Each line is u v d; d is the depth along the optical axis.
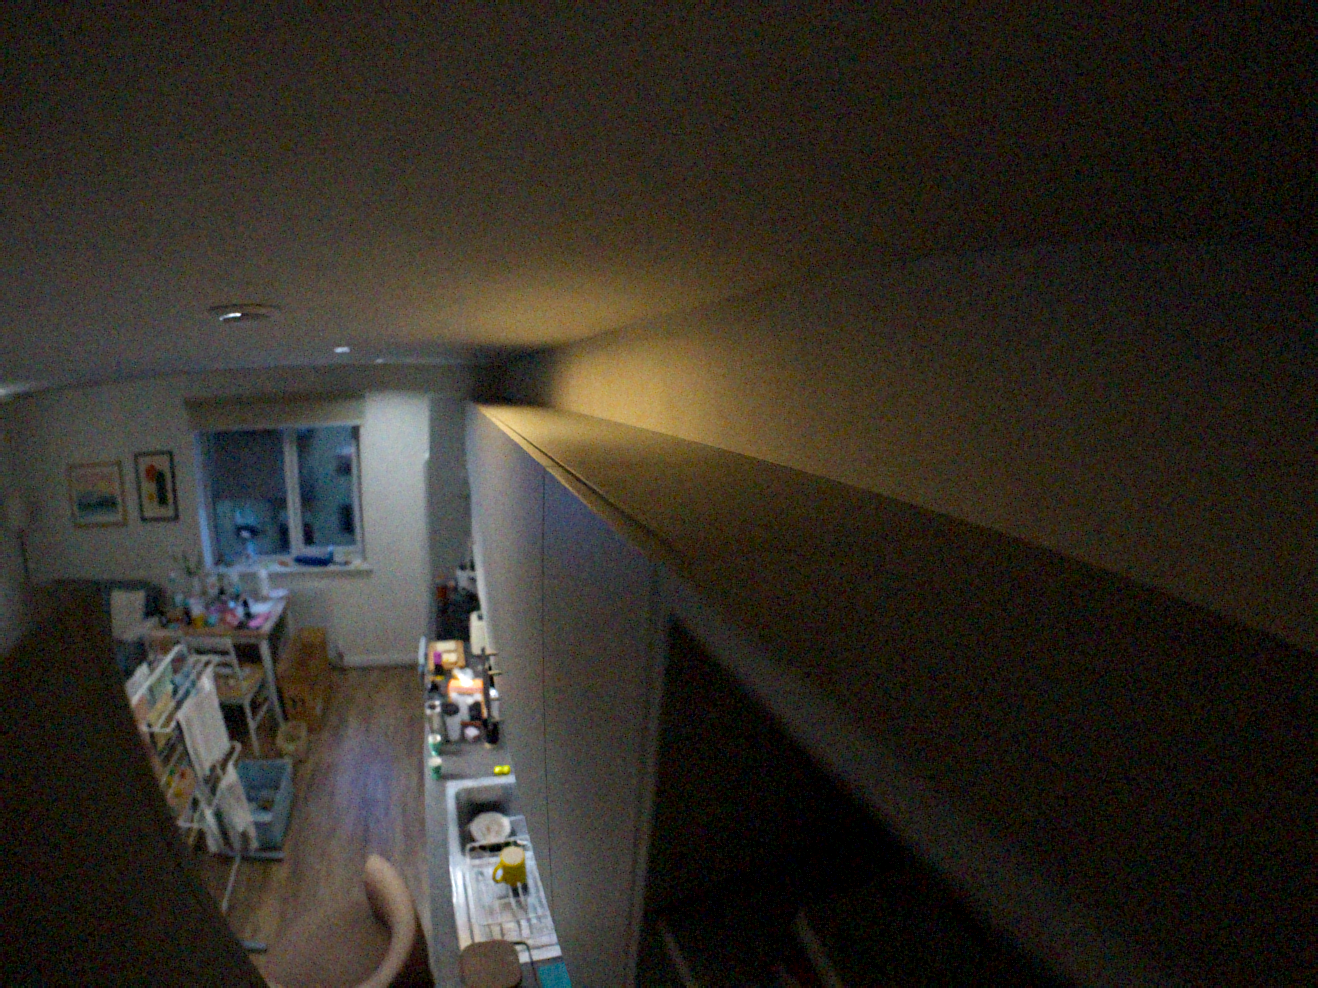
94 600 0.141
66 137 0.110
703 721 0.263
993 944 0.193
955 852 0.088
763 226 0.419
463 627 2.908
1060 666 0.146
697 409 0.893
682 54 0.183
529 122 0.253
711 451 0.758
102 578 2.799
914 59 0.150
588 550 0.372
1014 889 0.071
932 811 0.096
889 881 0.258
